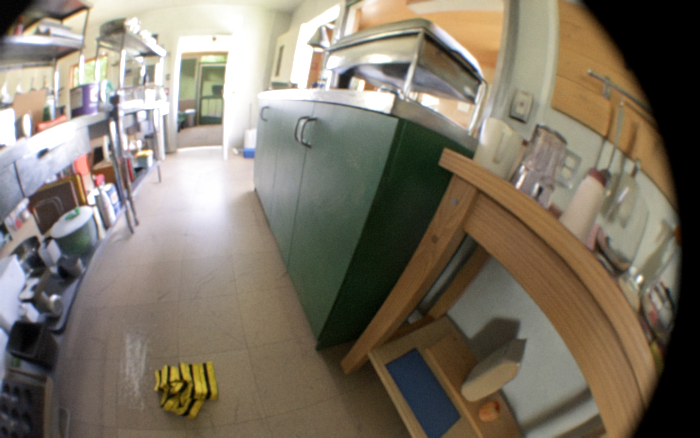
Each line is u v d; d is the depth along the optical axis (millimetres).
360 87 3240
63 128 330
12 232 784
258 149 1565
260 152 1492
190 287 1005
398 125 320
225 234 1393
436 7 880
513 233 242
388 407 693
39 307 348
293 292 1111
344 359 801
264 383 723
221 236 1369
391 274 648
